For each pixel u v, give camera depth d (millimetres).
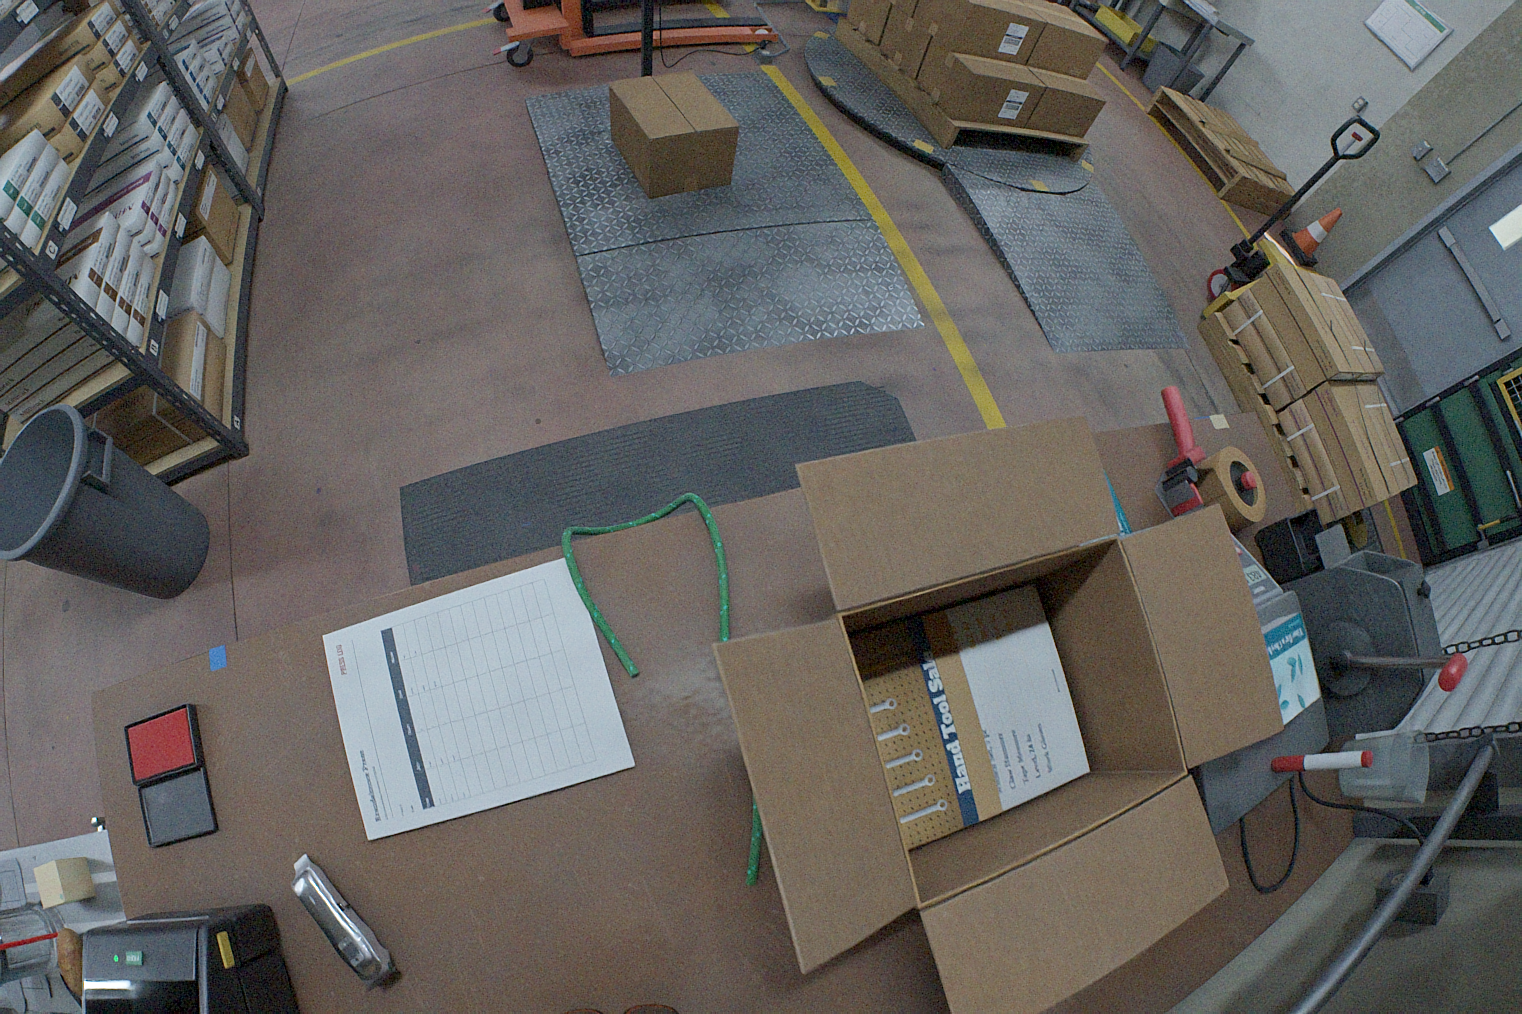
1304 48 1156
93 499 1035
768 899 544
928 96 1716
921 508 440
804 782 386
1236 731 395
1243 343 1615
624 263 1659
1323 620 520
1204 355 1758
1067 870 395
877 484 438
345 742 558
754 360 1656
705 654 585
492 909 538
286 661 578
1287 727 459
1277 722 373
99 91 730
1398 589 384
